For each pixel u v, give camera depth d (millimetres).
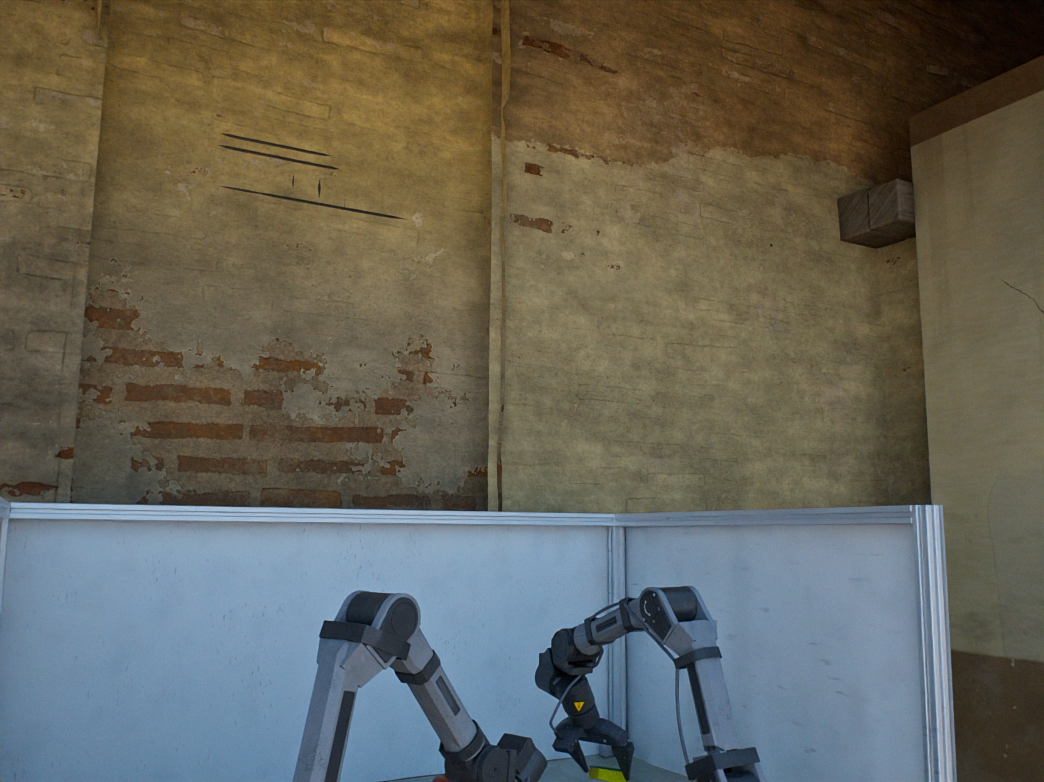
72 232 1876
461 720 1169
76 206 1886
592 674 2174
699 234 2705
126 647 1715
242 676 1803
